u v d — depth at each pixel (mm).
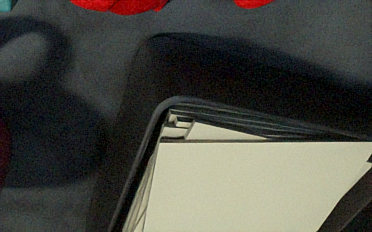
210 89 131
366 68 210
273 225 206
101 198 188
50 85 171
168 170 153
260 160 163
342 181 191
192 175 159
